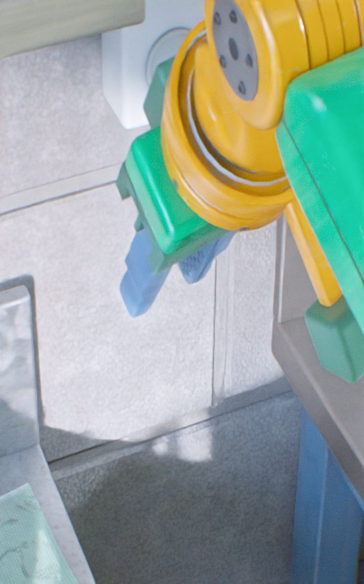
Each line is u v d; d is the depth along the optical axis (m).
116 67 0.814
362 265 0.414
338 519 1.067
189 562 1.127
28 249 0.897
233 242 0.971
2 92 0.827
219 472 1.086
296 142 0.429
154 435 1.042
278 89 0.425
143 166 0.523
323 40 0.425
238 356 1.030
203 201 0.513
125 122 0.824
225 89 0.459
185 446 1.055
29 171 0.866
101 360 0.974
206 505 1.100
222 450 1.075
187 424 1.051
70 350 0.957
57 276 0.918
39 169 0.868
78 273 0.925
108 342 0.968
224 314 1.009
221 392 1.049
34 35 0.535
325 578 1.099
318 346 0.515
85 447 1.011
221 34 0.444
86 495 1.037
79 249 0.915
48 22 0.534
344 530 1.077
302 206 0.440
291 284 0.983
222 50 0.448
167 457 1.053
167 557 1.112
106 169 0.897
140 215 0.544
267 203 0.494
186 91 0.501
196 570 1.136
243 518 1.127
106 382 0.987
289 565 1.186
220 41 0.447
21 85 0.830
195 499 1.091
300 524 1.101
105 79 0.841
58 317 0.937
